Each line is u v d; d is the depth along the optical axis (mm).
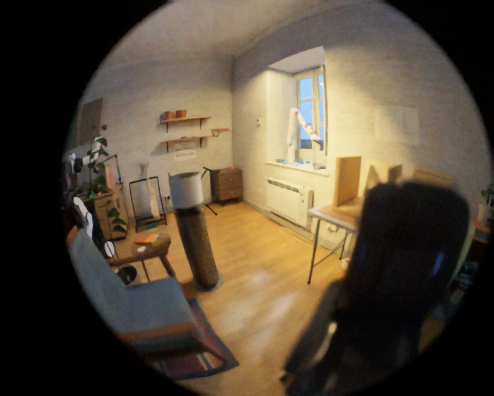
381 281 454
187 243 1099
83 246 329
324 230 1892
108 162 1721
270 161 2496
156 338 297
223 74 2699
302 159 2385
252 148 2721
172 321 524
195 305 1029
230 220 2567
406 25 493
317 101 2082
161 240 1074
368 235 470
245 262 1663
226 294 1220
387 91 1013
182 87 2298
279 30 1646
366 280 459
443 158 771
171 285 772
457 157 653
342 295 510
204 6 843
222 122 3017
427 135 849
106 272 455
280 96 2183
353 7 763
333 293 512
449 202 313
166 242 1061
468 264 462
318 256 1748
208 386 341
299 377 262
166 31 1080
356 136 1384
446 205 319
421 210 373
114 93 1400
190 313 628
